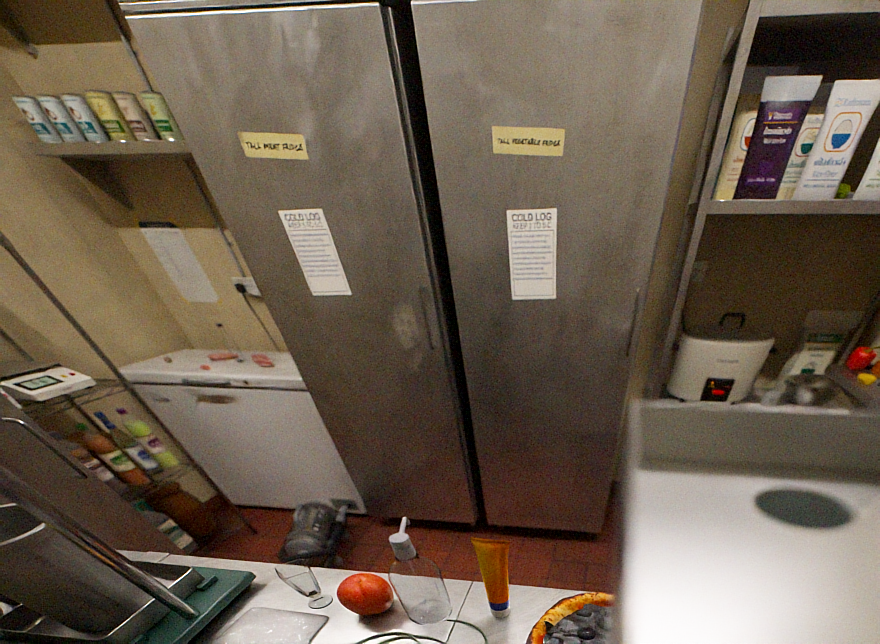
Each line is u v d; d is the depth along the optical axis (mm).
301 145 1024
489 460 1776
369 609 580
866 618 144
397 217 1119
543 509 1983
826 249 1492
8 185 1416
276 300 1339
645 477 219
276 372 1714
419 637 582
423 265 1205
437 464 1832
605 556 2089
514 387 1484
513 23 834
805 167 1109
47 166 1502
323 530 1905
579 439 1630
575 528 2066
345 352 1456
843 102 1008
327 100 955
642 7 800
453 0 821
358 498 2219
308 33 878
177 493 1842
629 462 170
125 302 1801
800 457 223
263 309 1924
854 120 1026
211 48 912
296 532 1808
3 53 1349
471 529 2272
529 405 1535
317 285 1286
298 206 1127
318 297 1315
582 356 1363
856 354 1354
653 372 1899
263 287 1311
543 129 950
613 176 1000
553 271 1176
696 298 1668
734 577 160
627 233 1085
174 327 2016
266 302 1348
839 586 156
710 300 1668
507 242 1134
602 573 1988
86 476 815
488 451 1736
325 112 972
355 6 842
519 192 1045
